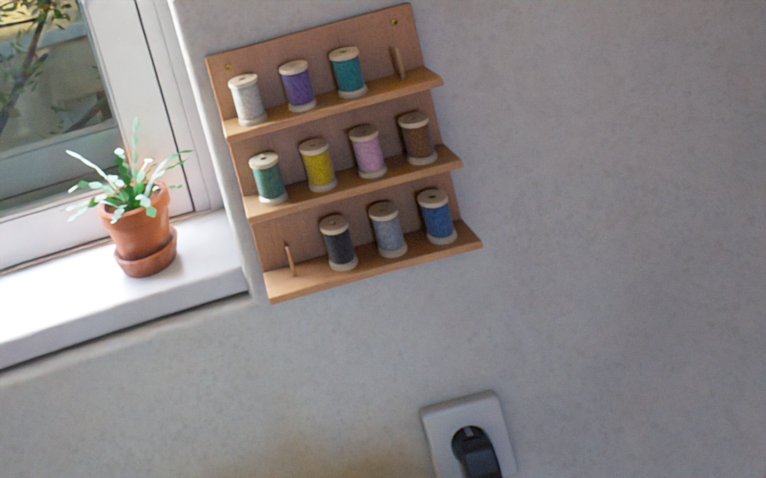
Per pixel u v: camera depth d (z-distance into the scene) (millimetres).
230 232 788
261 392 728
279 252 698
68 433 718
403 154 687
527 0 684
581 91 702
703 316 746
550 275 730
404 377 736
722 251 737
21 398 709
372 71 676
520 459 757
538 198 716
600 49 696
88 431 720
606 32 694
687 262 736
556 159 711
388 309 724
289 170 685
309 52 668
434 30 682
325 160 652
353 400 736
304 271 682
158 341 711
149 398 720
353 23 667
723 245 736
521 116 702
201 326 712
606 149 713
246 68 666
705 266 738
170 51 820
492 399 734
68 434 718
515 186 713
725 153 721
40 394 710
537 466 760
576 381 749
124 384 715
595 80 701
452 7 680
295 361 725
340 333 724
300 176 687
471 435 728
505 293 730
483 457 713
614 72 701
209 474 736
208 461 734
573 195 718
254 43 668
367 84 667
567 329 740
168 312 719
